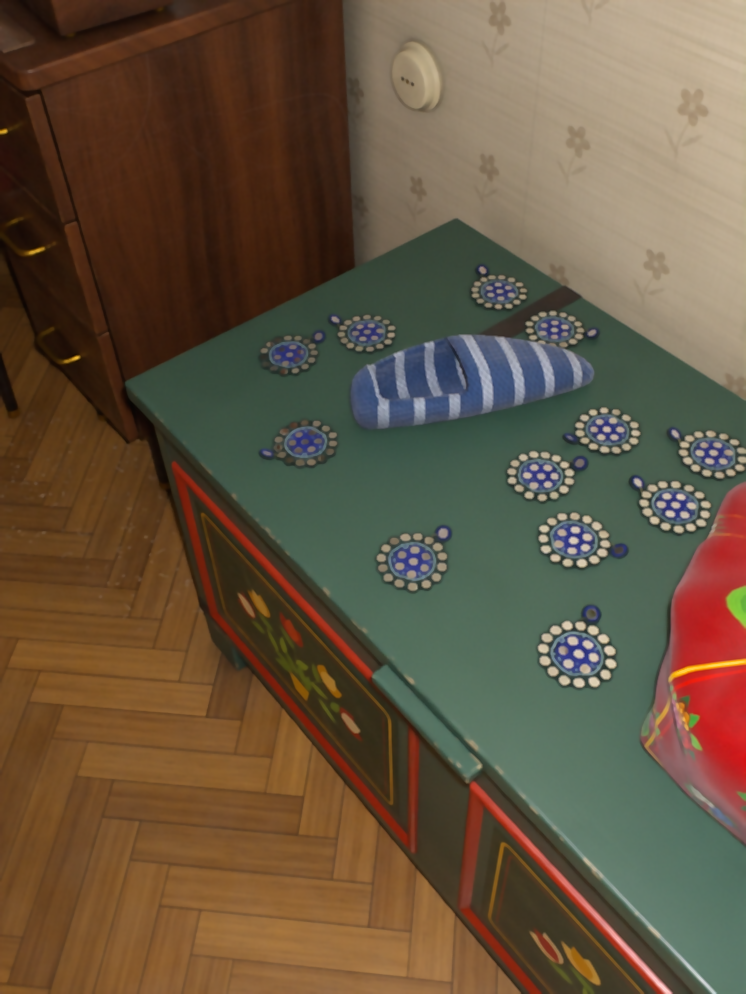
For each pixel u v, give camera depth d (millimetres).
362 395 949
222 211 1321
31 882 1198
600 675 794
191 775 1284
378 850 1213
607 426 981
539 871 824
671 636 690
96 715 1345
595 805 726
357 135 1404
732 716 626
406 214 1404
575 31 1008
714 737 627
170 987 1116
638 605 842
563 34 1022
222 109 1229
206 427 998
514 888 894
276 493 936
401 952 1135
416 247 1196
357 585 863
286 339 1082
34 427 1722
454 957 1130
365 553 886
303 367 1051
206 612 1349
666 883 688
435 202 1336
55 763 1300
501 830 848
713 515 906
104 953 1142
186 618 1448
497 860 893
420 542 888
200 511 1116
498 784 756
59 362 1431
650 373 1036
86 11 1082
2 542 1551
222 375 1050
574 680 792
